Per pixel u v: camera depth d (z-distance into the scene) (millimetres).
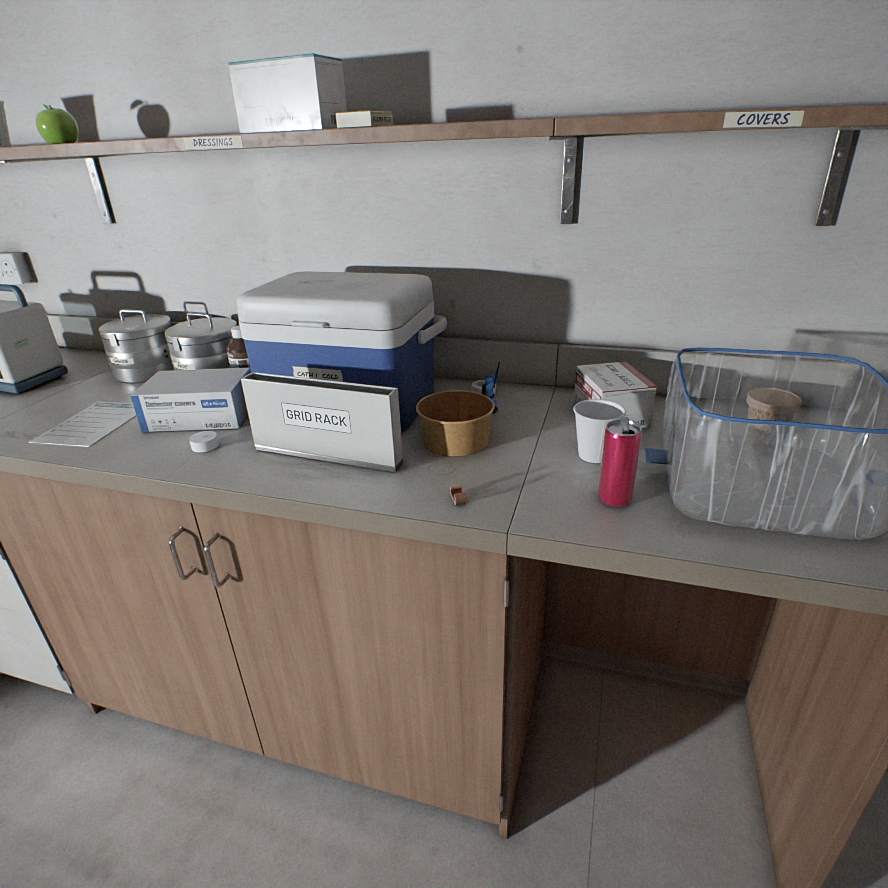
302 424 1053
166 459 1108
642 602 1559
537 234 1229
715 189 1096
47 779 1478
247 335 1148
